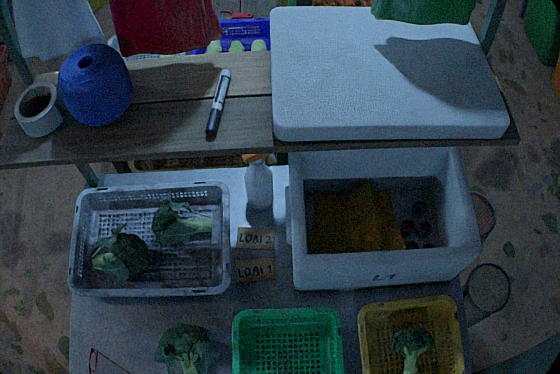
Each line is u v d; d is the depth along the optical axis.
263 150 0.771
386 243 1.107
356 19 0.840
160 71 0.854
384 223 1.147
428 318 1.053
